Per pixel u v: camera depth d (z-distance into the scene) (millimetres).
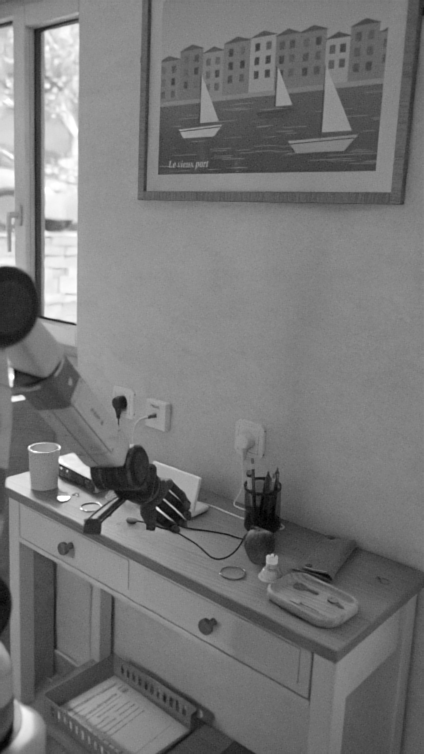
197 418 1690
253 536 1315
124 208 1777
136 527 1454
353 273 1363
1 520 845
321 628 1117
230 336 1590
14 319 802
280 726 1626
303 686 1149
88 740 1670
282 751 1630
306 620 1135
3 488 850
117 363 1864
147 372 1790
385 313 1327
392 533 1371
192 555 1344
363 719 1468
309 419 1472
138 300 1781
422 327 1281
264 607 1171
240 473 1618
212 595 1223
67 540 1545
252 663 1219
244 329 1561
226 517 1529
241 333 1568
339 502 1445
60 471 1715
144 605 1398
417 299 1281
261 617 1153
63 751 1899
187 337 1681
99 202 1838
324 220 1392
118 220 1797
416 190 1258
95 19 1768
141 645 1934
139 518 1501
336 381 1417
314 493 1485
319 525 1486
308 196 1387
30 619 1755
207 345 1641
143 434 1828
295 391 1487
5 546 1996
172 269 1688
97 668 1881
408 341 1302
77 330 2113
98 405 983
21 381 896
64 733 1695
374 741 1383
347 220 1358
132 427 1854
